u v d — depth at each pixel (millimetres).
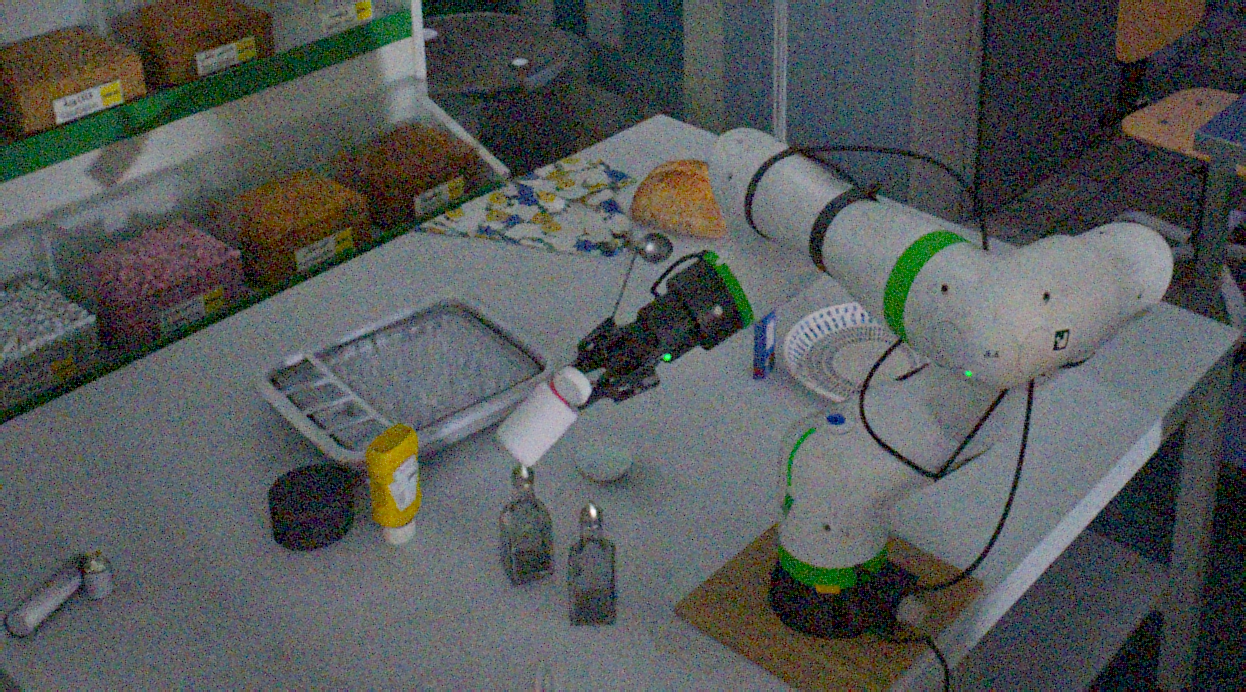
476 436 2267
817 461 1832
